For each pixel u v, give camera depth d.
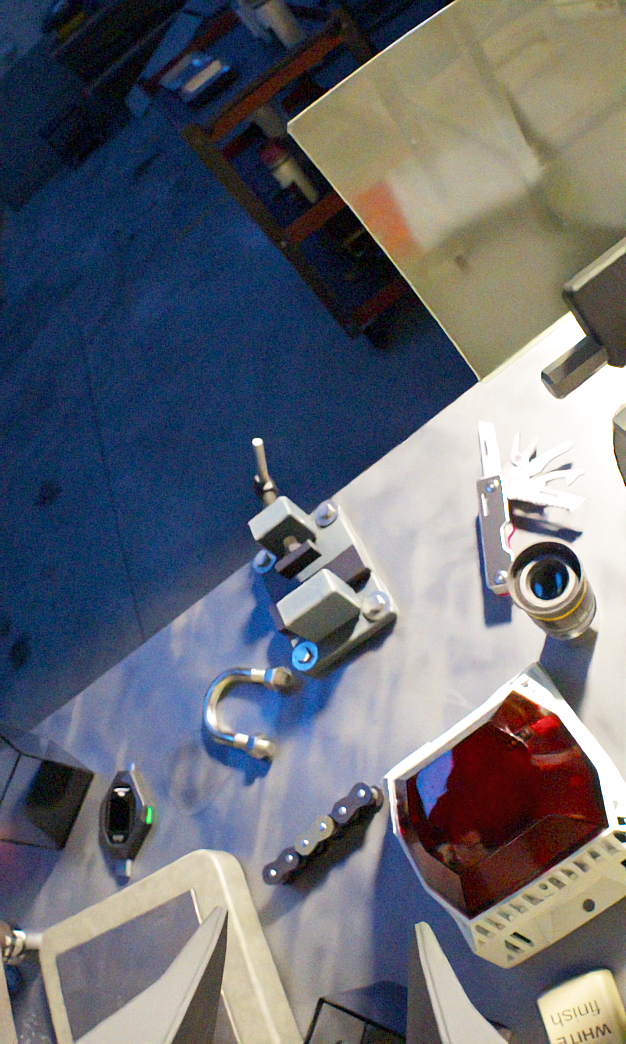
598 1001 0.255
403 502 0.491
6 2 4.040
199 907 0.394
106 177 4.198
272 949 0.383
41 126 4.820
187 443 2.217
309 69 3.141
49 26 4.069
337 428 1.864
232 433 2.109
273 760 0.451
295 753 0.444
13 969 0.479
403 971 0.336
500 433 0.471
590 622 0.348
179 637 0.554
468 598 0.428
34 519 2.568
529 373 0.480
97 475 2.443
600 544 0.393
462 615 0.425
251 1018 0.339
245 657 0.506
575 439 0.435
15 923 0.469
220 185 3.072
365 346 1.956
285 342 2.177
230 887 0.396
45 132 4.516
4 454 3.006
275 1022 0.336
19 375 3.347
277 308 2.295
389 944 0.348
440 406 1.697
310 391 1.997
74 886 0.491
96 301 3.213
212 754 0.481
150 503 2.181
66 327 3.277
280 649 0.492
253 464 1.987
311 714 0.452
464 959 0.323
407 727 0.410
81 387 2.853
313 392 1.987
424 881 0.292
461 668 0.408
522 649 0.392
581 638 0.360
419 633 0.436
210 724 0.482
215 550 1.910
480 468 0.467
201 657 0.530
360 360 1.940
